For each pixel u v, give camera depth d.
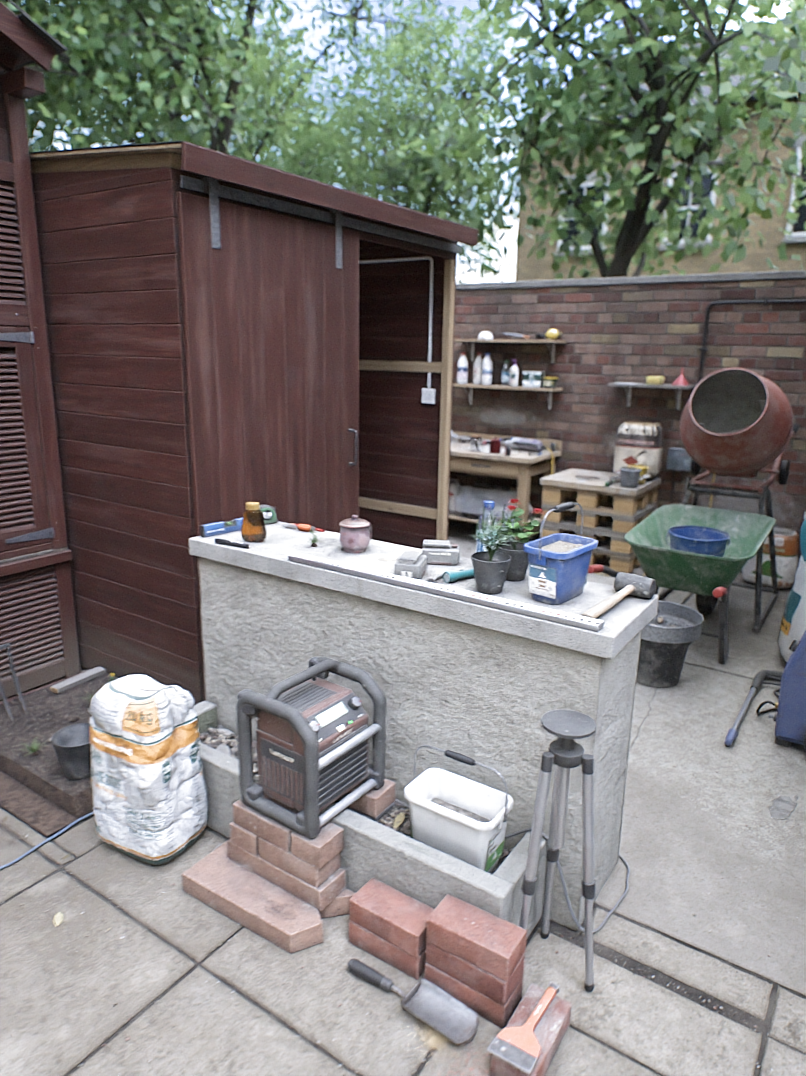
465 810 2.003
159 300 2.662
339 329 3.279
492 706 1.965
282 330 2.986
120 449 2.963
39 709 2.974
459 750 2.058
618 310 5.369
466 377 6.017
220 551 2.435
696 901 2.072
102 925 1.944
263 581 2.379
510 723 1.944
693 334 5.117
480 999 1.686
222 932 1.930
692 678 3.509
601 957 1.875
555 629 1.792
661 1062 1.599
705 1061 1.604
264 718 1.986
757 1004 1.746
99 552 3.192
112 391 2.920
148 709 2.042
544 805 1.677
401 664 2.118
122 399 2.894
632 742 2.916
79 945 1.878
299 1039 1.635
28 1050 1.598
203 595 2.568
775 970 1.844
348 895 1.986
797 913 2.033
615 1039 1.651
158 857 2.131
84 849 2.238
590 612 1.797
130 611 3.143
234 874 2.056
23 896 2.042
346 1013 1.702
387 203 3.323
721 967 1.849
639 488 4.969
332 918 1.985
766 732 3.012
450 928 1.702
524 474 5.406
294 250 2.974
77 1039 1.625
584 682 1.801
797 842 2.333
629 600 1.966
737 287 4.906
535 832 1.692
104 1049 1.604
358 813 2.154
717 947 1.912
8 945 1.875
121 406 2.906
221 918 1.977
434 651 2.042
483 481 6.273
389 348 4.449
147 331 2.732
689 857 2.254
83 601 3.337
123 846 2.168
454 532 6.233
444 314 4.143
